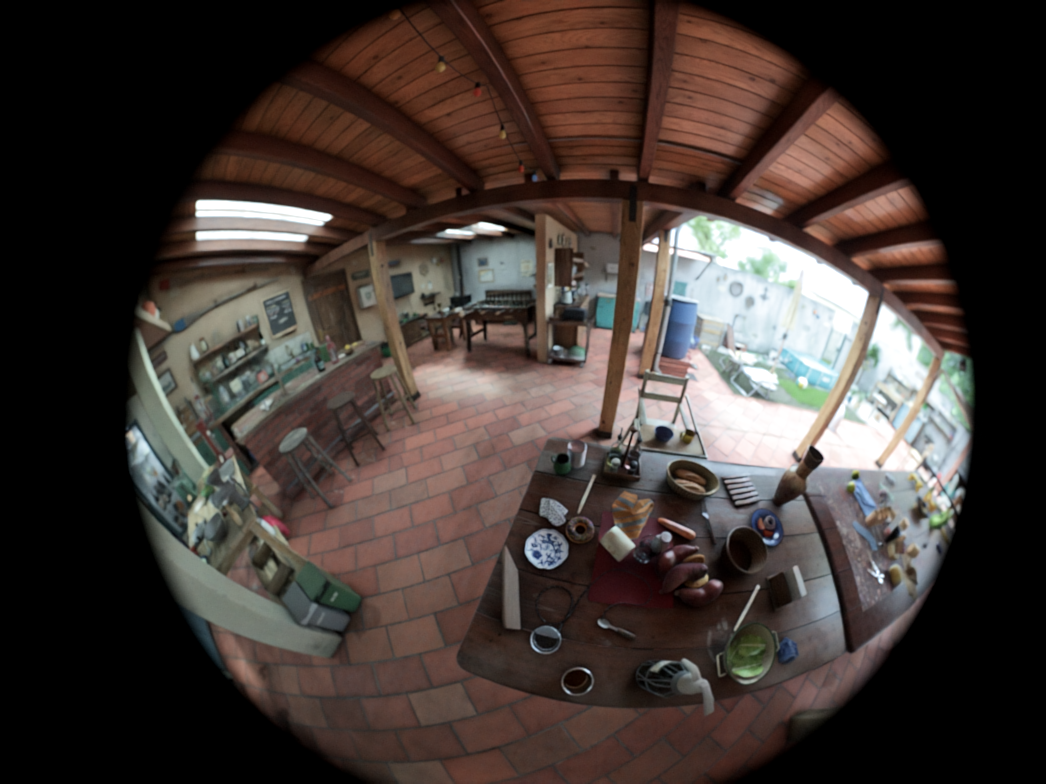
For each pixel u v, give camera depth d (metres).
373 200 1.253
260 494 0.944
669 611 0.488
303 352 2.463
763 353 4.790
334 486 1.591
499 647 0.424
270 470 1.117
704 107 0.351
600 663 0.381
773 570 0.490
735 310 4.530
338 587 0.730
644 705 0.245
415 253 4.428
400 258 4.054
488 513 1.593
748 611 0.403
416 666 0.623
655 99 0.365
